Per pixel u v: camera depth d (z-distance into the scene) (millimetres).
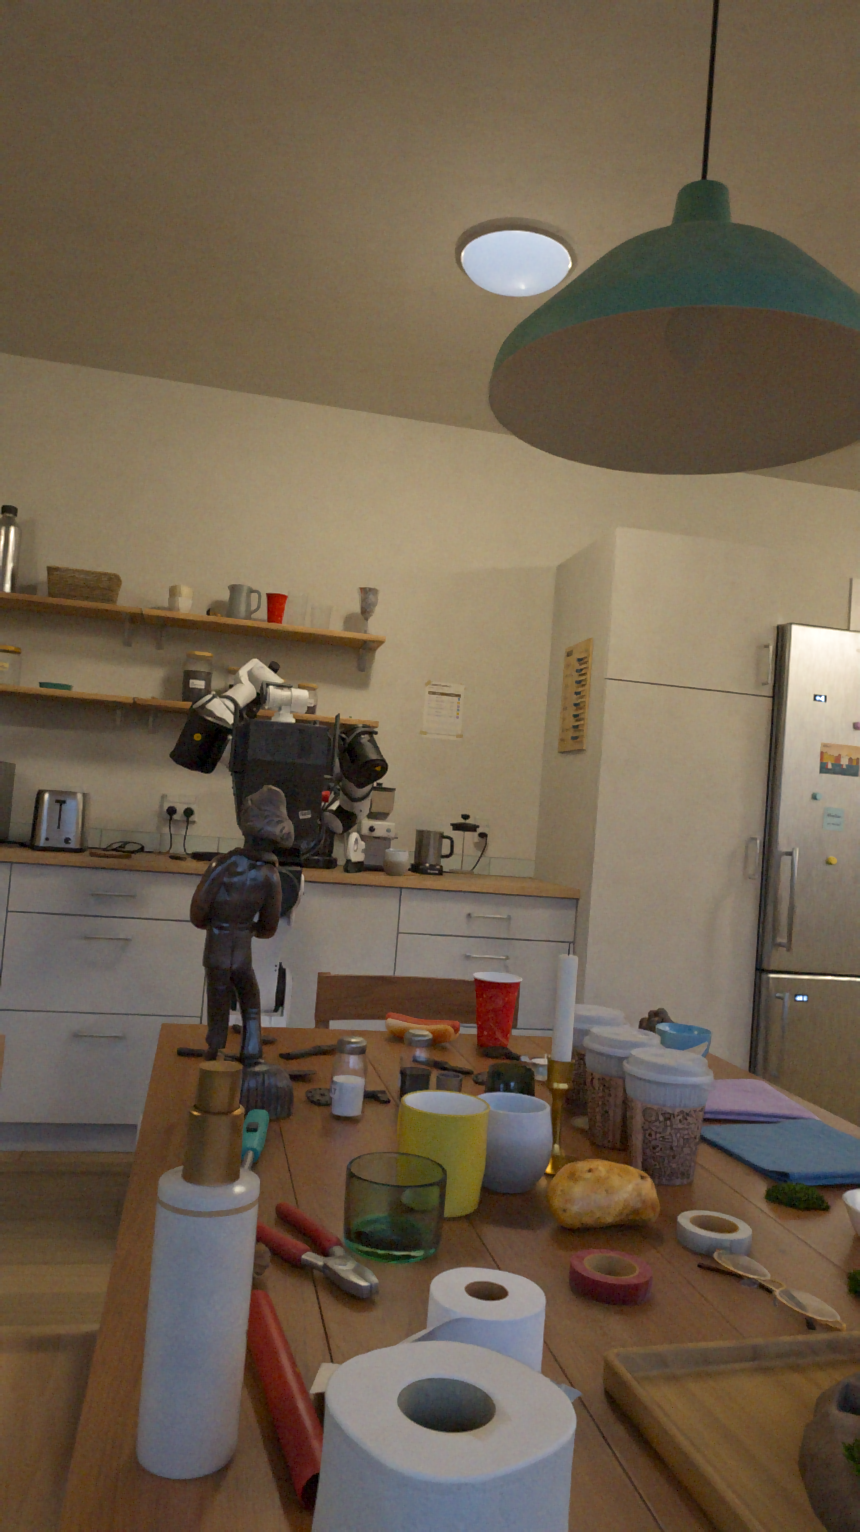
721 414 1119
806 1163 1151
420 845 3634
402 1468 407
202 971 3175
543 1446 428
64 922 3094
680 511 4088
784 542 4181
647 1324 751
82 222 2706
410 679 3839
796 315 1002
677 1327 750
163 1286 547
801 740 3447
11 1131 3108
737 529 4138
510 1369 486
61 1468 984
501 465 3936
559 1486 433
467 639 3889
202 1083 565
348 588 3799
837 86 2013
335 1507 434
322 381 3588
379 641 3618
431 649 3859
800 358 1032
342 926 3270
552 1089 1085
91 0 1944
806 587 4197
